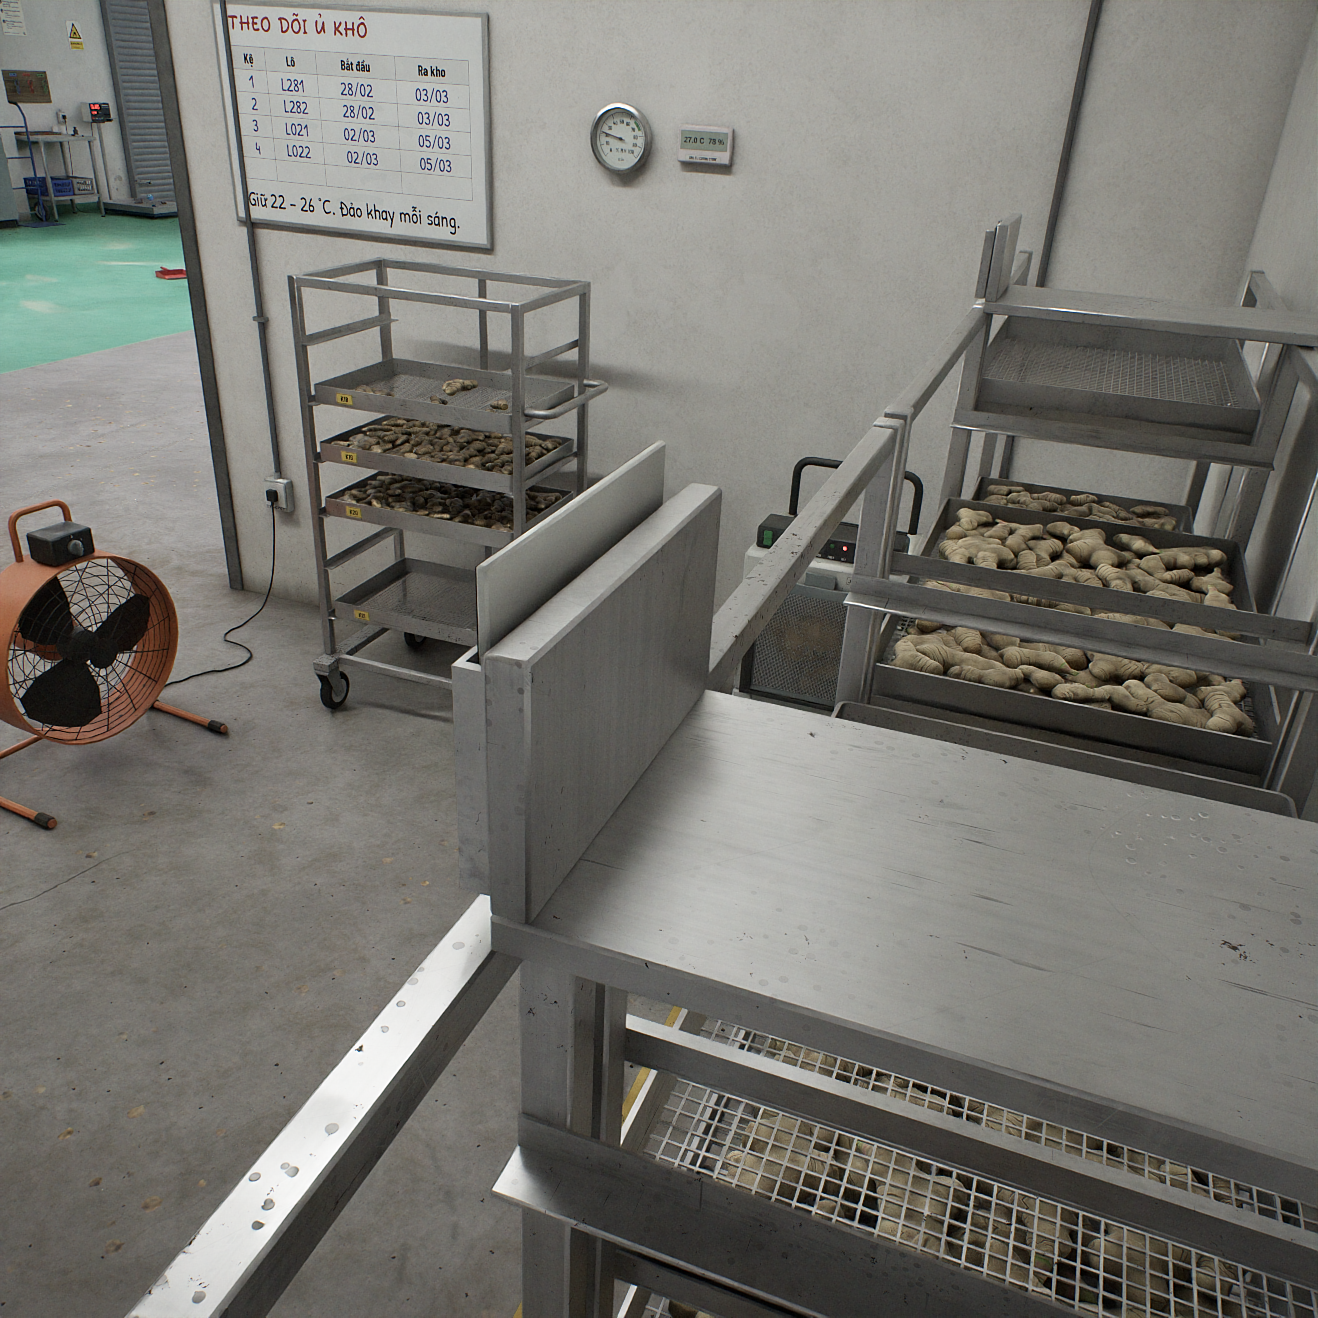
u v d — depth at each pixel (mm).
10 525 2856
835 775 458
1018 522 1674
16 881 2747
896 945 369
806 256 3089
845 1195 845
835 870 403
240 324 3814
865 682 1129
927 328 3058
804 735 485
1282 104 2599
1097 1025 342
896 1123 510
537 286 3393
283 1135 315
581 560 401
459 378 3402
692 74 3002
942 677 1172
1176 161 2711
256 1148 2112
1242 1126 312
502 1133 2166
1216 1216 471
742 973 354
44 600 2941
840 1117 521
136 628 3220
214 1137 2129
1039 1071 325
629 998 2496
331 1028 2378
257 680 3681
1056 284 2906
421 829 3008
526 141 3226
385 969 2539
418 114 3288
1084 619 1010
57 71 12823
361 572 4070
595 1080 531
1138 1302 762
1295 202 2160
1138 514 2206
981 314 1540
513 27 3112
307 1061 2298
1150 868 414
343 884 2793
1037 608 1020
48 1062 2268
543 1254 534
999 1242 787
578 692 366
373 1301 1865
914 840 421
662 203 3165
